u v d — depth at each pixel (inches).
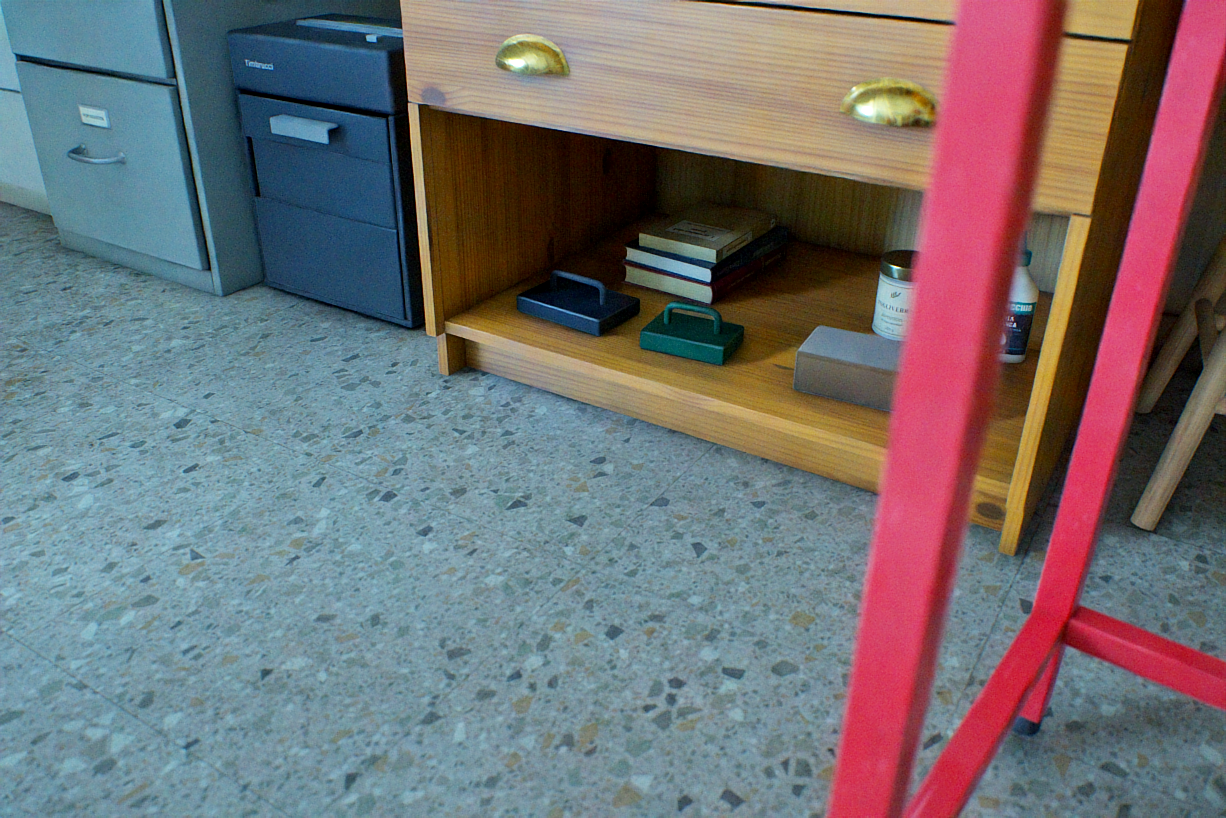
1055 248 60.89
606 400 55.43
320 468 50.20
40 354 60.92
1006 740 35.30
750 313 58.69
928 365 14.77
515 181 59.49
